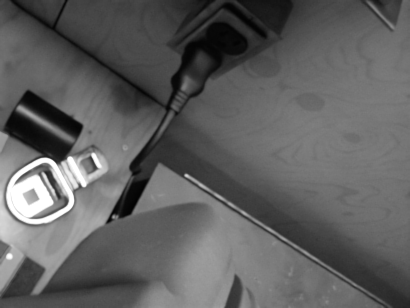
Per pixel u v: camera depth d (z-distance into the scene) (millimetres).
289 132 526
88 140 542
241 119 548
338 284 693
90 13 481
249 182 710
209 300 58
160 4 419
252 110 519
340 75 398
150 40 481
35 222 482
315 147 529
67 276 66
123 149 561
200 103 557
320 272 678
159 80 550
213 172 738
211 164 712
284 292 639
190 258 59
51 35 537
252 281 616
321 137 504
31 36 525
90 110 549
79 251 72
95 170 517
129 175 560
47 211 504
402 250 685
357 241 733
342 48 367
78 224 520
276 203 739
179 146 704
